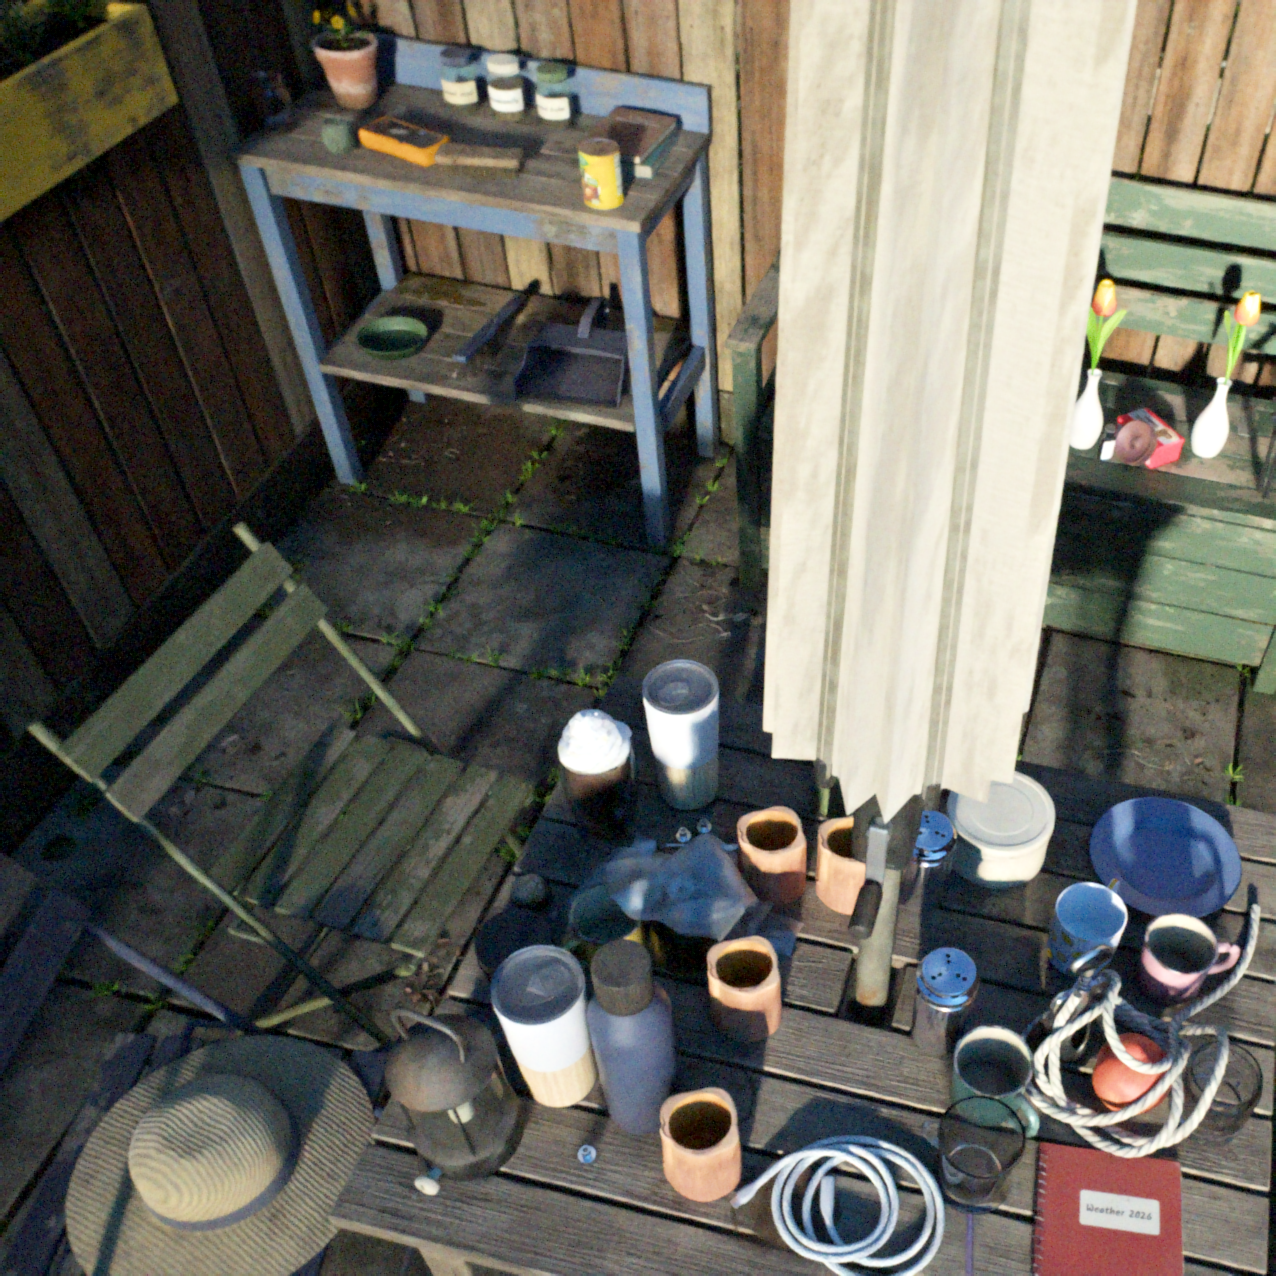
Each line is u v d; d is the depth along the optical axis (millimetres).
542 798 2574
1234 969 1529
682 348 3047
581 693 2763
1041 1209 1309
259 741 2623
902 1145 1359
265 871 1875
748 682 2813
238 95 2594
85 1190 1553
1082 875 1606
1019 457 840
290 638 1871
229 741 2619
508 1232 1276
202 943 2315
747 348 2516
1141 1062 1331
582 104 2759
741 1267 1267
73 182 2235
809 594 966
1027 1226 1311
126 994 2240
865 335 791
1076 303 779
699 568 3048
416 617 2883
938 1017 1366
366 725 2668
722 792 1658
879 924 1352
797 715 1063
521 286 3172
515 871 1563
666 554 3081
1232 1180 1356
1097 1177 1336
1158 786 2684
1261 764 2741
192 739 1730
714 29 2624
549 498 3184
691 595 2985
